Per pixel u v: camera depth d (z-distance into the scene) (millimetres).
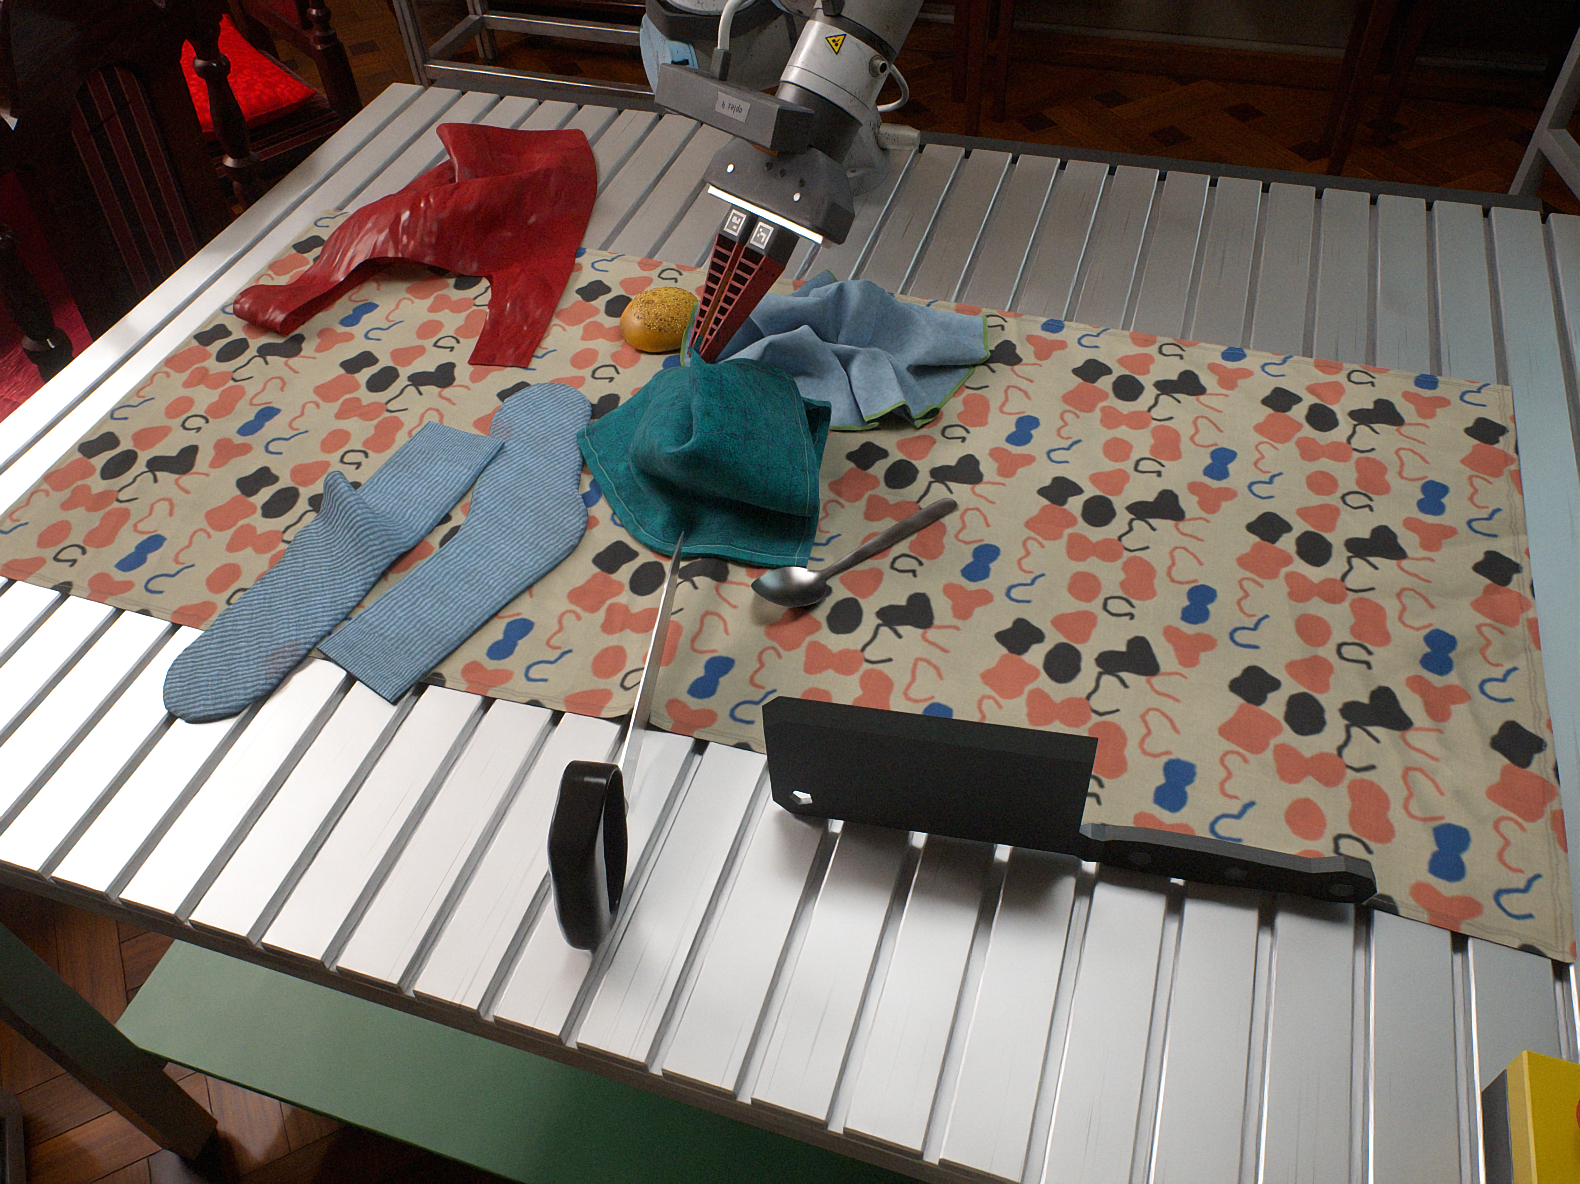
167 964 1360
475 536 913
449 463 971
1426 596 837
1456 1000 660
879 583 869
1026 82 3203
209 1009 1322
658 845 747
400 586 881
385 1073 1265
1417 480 914
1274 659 806
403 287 1153
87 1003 1207
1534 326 1035
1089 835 691
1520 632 812
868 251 1179
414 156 1327
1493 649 804
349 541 901
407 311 1126
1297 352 1026
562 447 978
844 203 795
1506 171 2794
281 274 1178
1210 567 864
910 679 809
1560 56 2981
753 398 858
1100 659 813
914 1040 647
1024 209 1198
